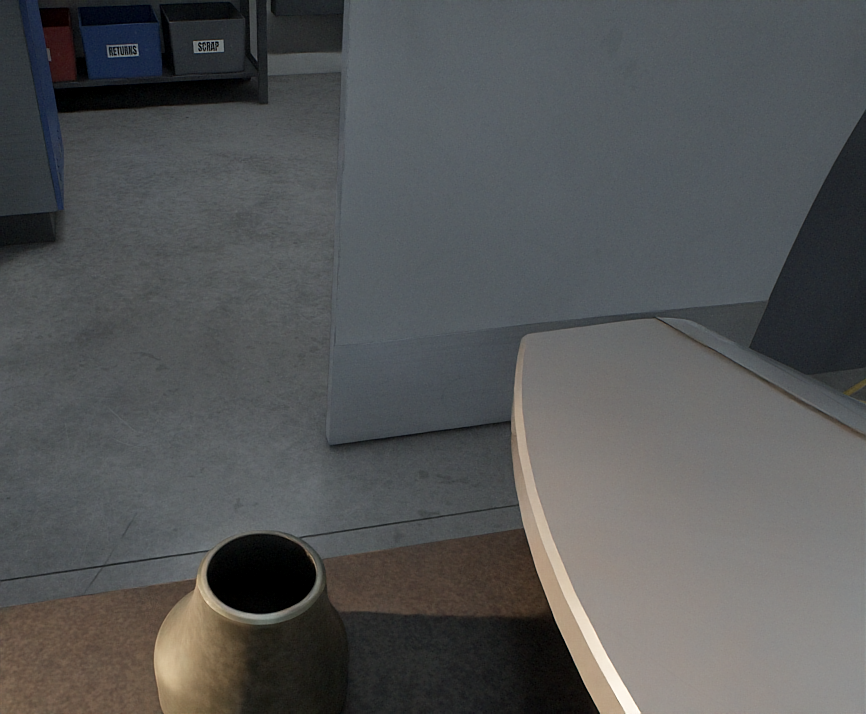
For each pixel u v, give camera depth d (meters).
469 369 1.782
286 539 0.296
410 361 1.733
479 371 1.792
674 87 1.450
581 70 1.394
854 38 1.482
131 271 2.530
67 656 0.368
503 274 1.640
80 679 0.359
